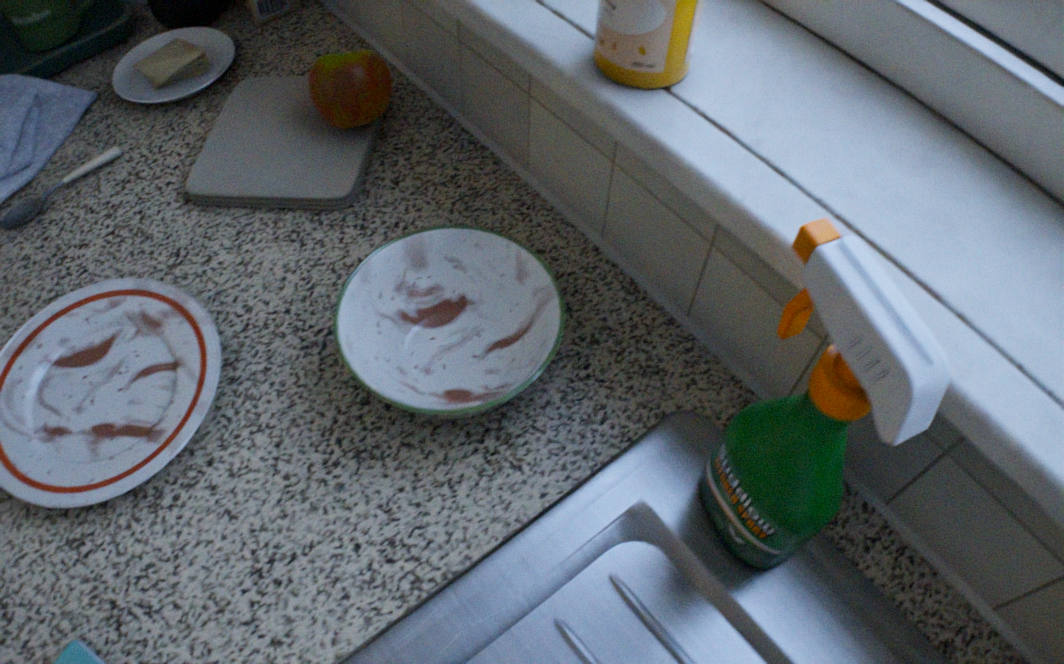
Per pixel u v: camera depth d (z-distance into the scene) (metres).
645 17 0.389
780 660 0.413
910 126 0.429
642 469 0.477
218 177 0.595
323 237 0.583
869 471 0.461
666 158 0.408
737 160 0.401
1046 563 0.367
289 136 0.622
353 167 0.606
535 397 0.508
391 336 0.512
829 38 0.473
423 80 0.691
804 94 0.440
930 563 0.448
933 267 0.363
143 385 0.495
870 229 0.376
